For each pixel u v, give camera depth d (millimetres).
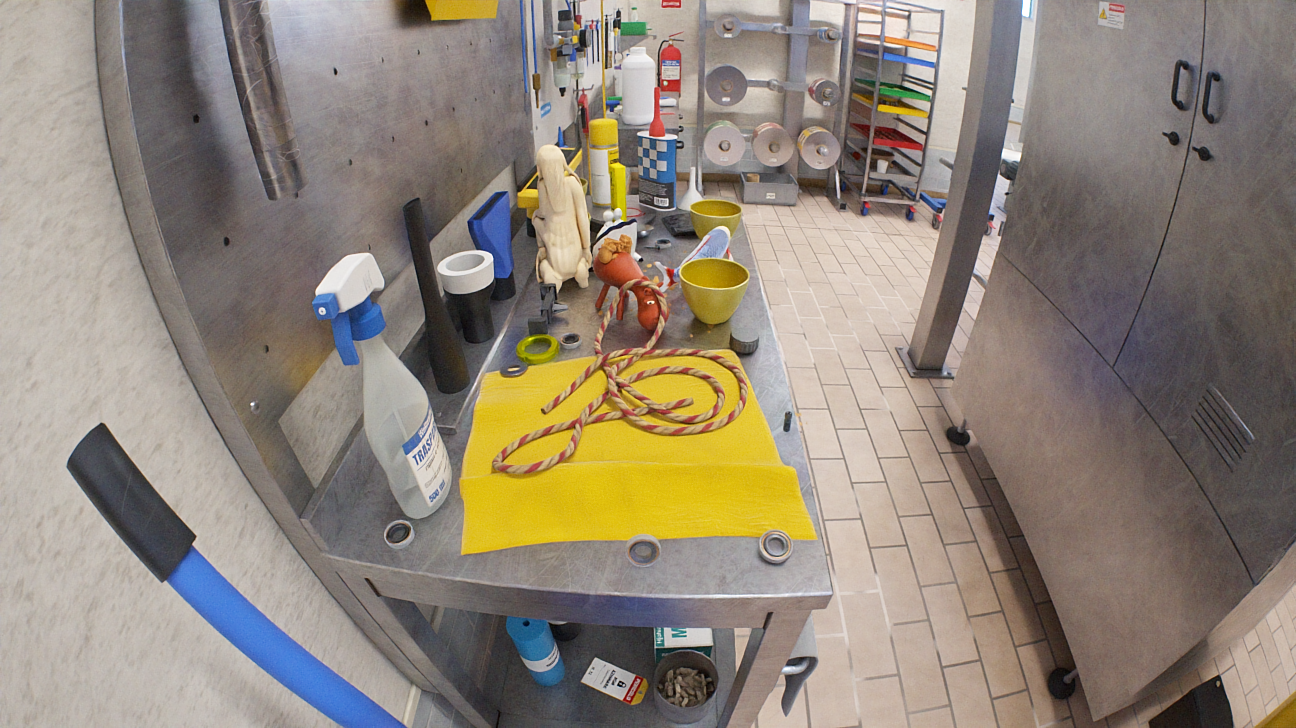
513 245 1010
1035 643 1077
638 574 436
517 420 594
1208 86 471
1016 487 1277
